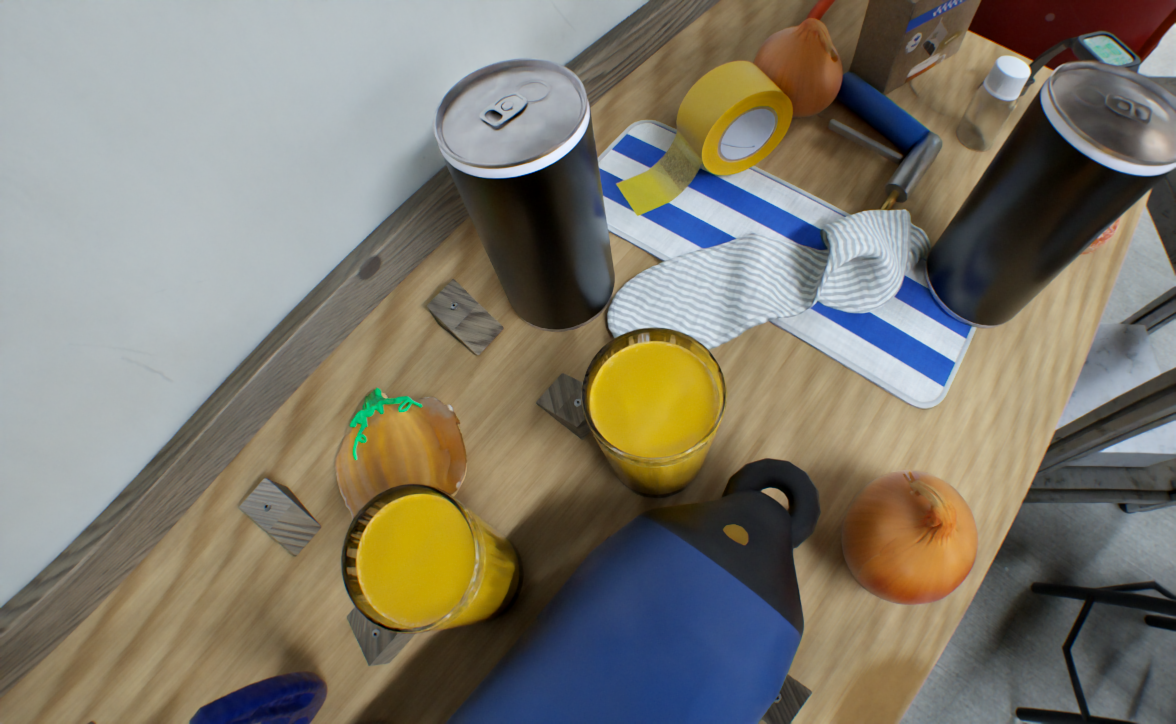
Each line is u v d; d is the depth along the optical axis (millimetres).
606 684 249
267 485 382
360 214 428
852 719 318
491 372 437
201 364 376
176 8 246
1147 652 954
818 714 322
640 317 441
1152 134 265
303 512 390
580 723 248
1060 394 393
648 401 309
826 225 426
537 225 327
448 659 352
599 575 277
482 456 410
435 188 453
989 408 394
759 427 404
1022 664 969
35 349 276
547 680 259
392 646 338
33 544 333
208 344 373
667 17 551
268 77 305
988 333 419
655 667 244
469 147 292
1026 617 1004
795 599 273
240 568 384
